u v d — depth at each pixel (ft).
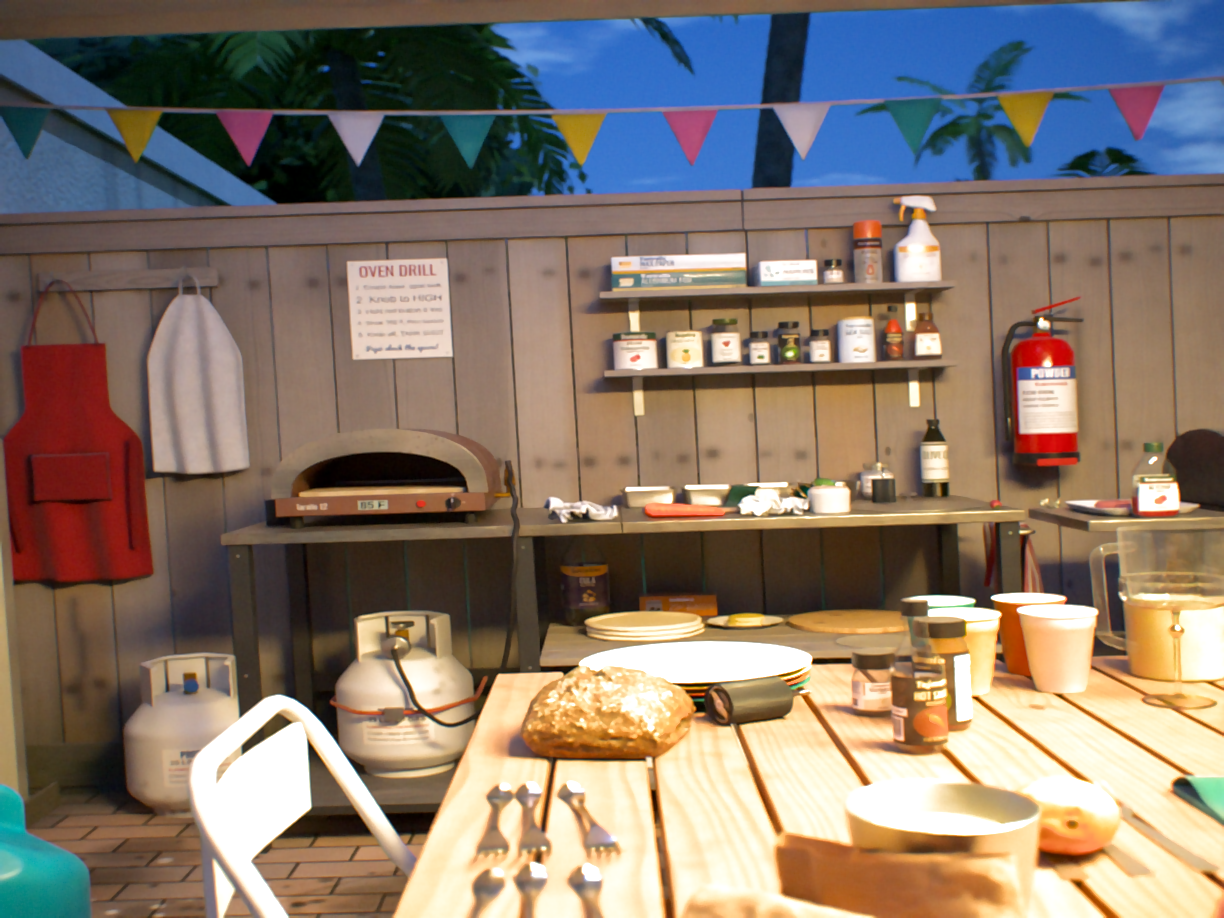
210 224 11.427
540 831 3.390
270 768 4.547
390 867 9.296
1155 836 3.262
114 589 11.631
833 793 3.736
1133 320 11.445
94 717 11.686
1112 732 4.328
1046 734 4.329
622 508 10.953
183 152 18.922
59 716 11.690
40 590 11.644
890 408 11.497
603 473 11.550
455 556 11.595
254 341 11.530
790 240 11.448
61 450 11.434
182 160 18.856
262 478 11.580
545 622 11.304
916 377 11.466
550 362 11.512
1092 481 11.510
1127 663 5.463
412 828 10.177
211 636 11.642
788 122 11.360
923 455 11.134
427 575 11.604
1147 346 11.453
